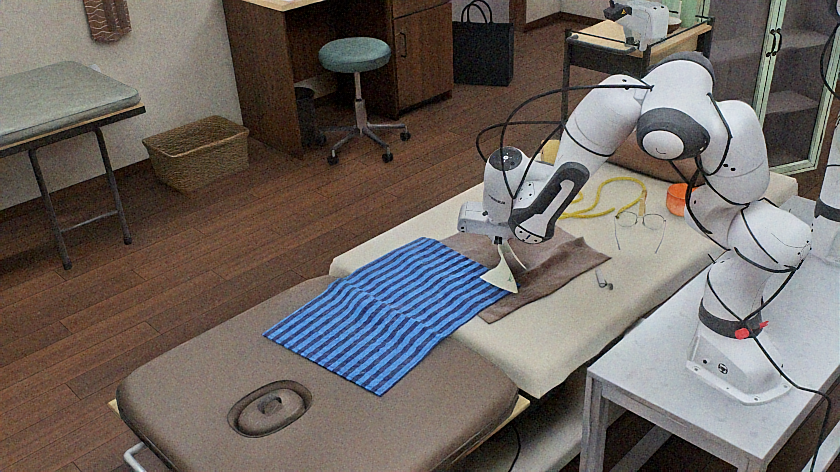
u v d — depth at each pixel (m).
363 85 4.542
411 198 3.665
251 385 1.755
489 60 4.790
